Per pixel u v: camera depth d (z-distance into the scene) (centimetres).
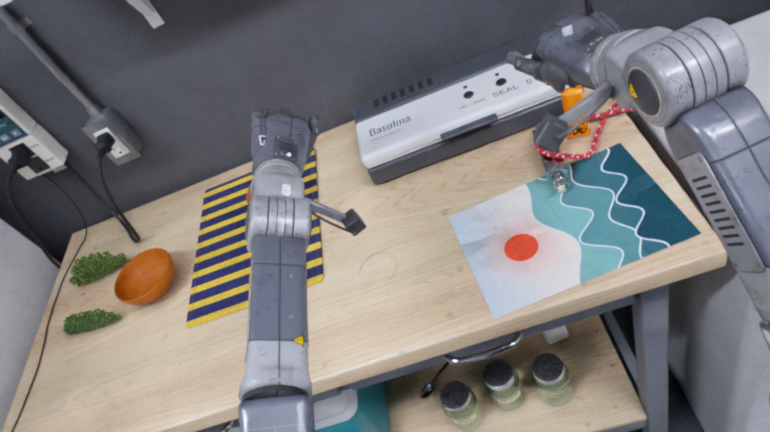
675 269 72.7
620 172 85.0
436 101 100.0
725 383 105.2
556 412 130.0
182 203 123.3
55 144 114.4
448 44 111.2
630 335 159.9
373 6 103.7
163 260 108.2
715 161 40.7
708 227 74.1
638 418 122.8
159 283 100.4
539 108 94.8
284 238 60.0
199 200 121.6
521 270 80.4
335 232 99.6
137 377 94.8
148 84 109.1
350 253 95.0
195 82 110.1
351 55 110.2
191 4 99.2
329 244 98.3
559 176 85.8
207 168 125.5
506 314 76.9
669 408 144.2
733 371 98.4
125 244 121.3
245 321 93.9
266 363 49.8
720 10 113.4
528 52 99.2
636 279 73.3
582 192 85.2
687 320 115.1
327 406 116.2
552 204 85.8
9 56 101.6
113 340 103.0
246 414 49.3
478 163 97.5
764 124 40.4
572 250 79.4
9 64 102.7
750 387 97.8
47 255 121.0
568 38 57.0
